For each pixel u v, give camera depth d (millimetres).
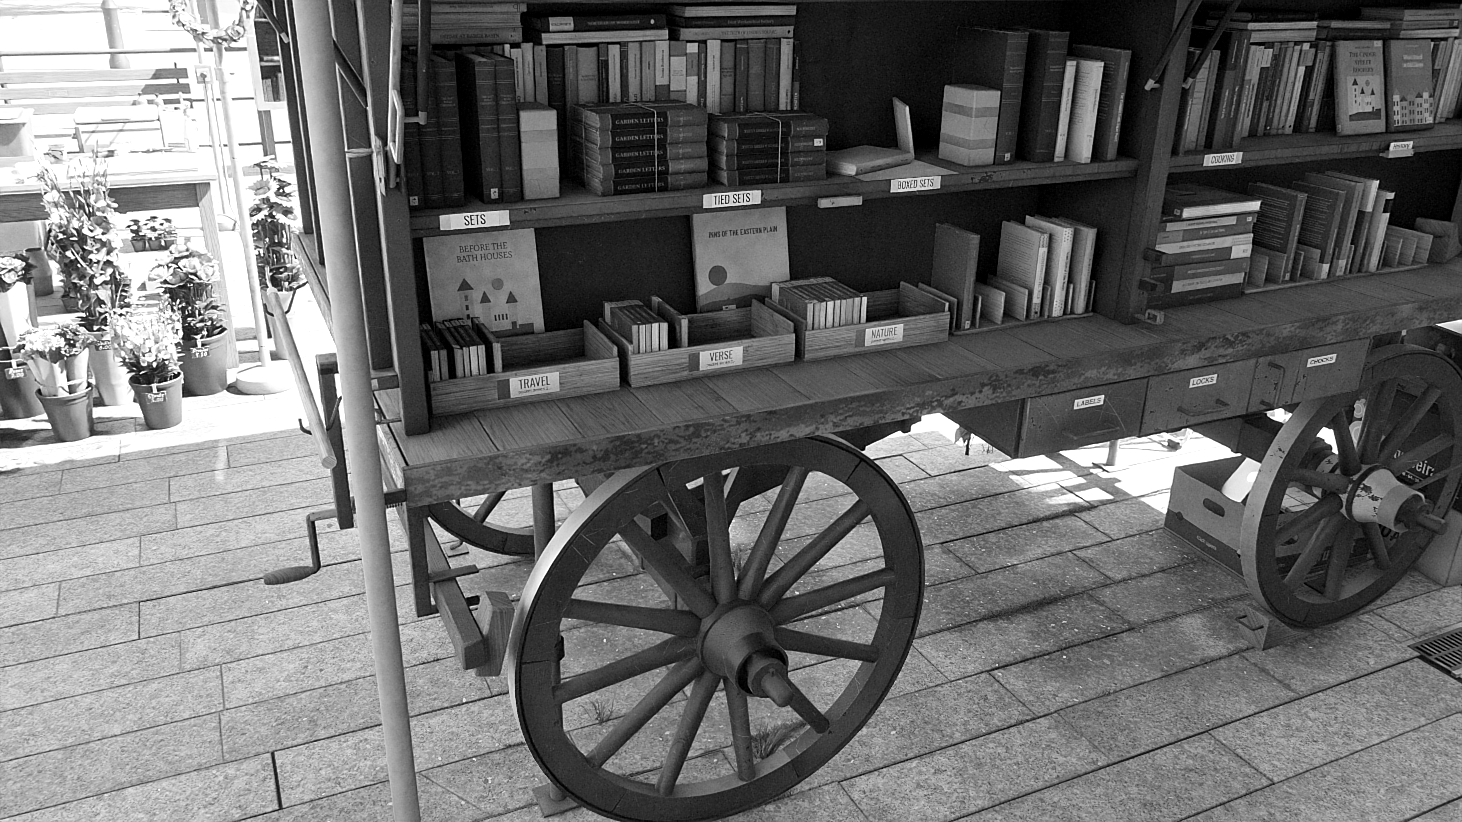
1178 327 2464
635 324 2052
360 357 1580
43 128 8372
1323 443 3351
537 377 1987
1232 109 2478
